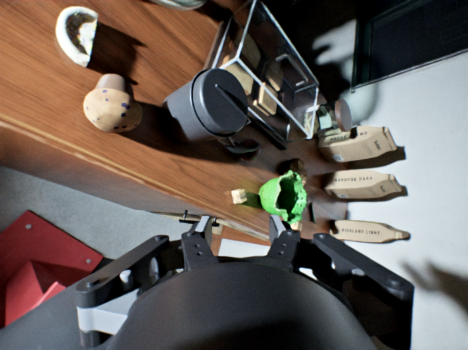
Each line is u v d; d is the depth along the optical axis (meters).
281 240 0.121
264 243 1.306
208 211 0.528
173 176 0.468
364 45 1.554
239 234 1.465
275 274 0.055
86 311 0.091
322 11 1.896
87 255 1.120
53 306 0.155
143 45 0.447
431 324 0.768
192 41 0.532
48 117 0.335
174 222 1.479
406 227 0.918
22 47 0.322
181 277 0.058
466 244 0.787
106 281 0.096
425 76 1.109
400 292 0.085
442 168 0.916
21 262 0.959
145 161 0.430
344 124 0.741
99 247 1.173
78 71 0.366
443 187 0.890
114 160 0.392
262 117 0.640
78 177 0.708
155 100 0.455
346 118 0.759
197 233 0.147
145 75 0.444
